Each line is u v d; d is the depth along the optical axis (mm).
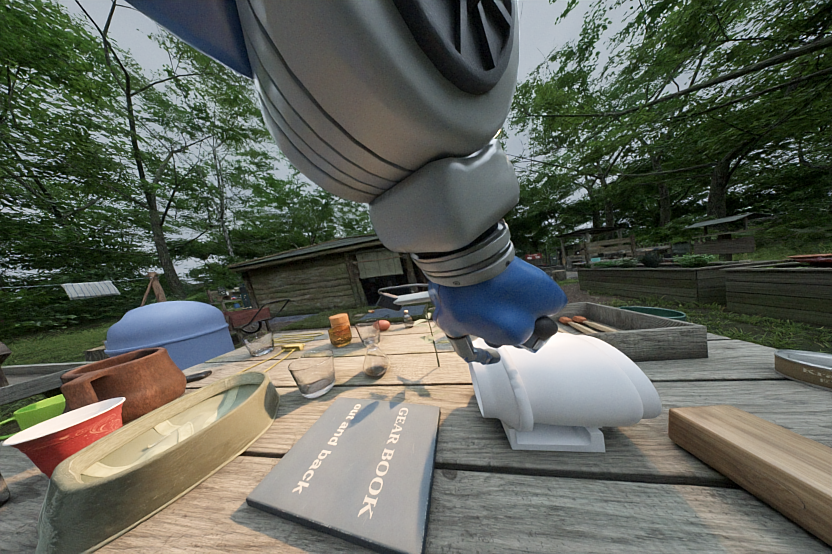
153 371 351
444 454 212
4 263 7775
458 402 290
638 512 147
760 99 9658
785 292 1379
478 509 161
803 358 257
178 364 999
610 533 138
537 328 101
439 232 58
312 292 4318
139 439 255
